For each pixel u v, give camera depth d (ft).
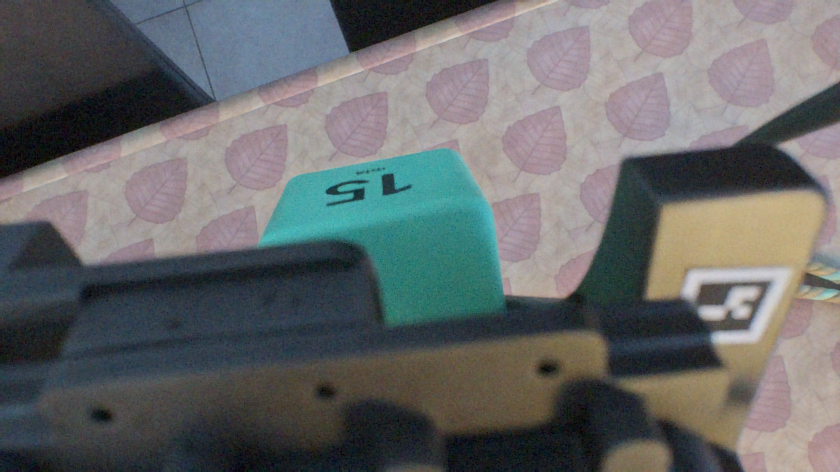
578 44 1.301
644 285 0.246
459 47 1.315
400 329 0.179
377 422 0.191
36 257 0.239
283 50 3.924
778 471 1.184
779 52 1.279
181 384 0.175
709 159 0.237
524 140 1.283
